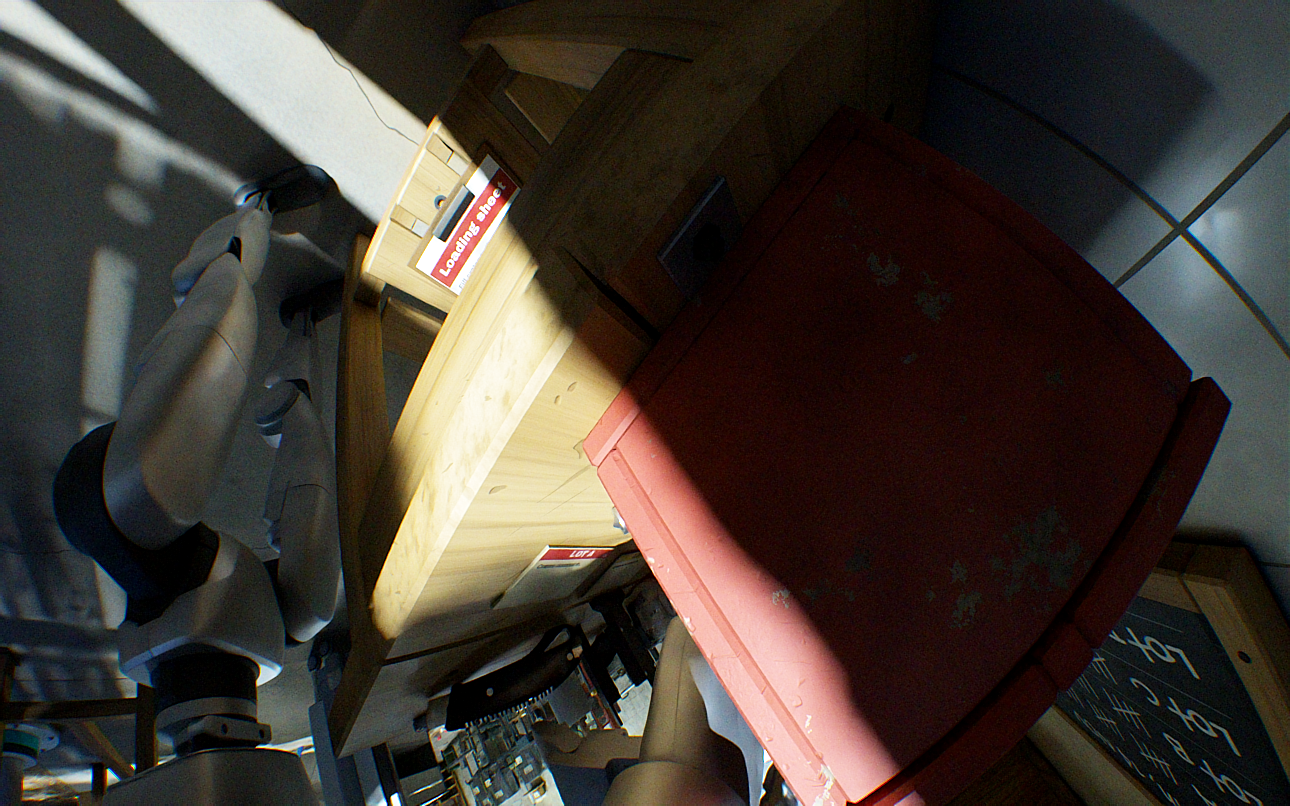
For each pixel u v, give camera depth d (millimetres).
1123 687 180
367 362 404
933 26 95
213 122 282
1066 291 56
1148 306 78
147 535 107
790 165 105
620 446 120
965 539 64
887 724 64
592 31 191
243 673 157
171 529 124
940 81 120
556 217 166
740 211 105
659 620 360
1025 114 92
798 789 70
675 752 95
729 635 91
